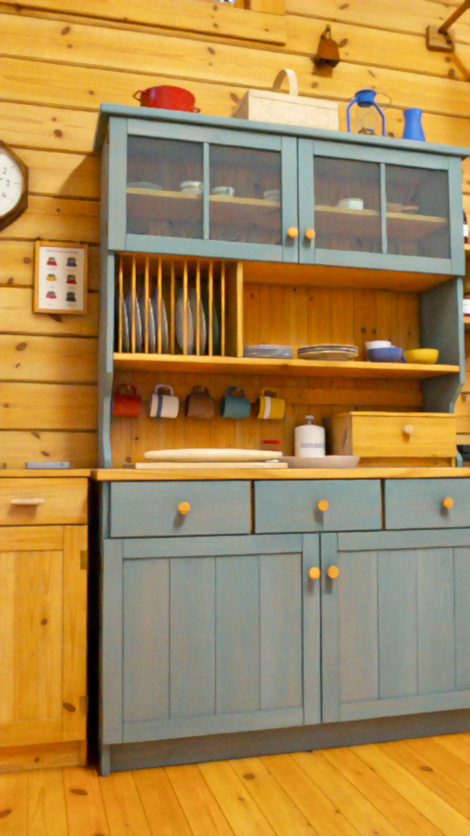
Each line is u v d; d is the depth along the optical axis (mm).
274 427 2711
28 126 2581
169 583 2125
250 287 2724
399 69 2993
